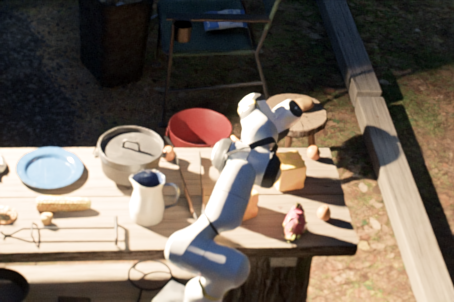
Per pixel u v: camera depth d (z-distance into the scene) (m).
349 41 6.599
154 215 4.034
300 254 4.076
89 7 6.017
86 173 4.261
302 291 4.388
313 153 4.446
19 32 6.487
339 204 4.269
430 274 5.046
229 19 5.622
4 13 6.631
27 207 4.071
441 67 6.659
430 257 5.139
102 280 4.454
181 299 3.861
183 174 4.317
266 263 4.216
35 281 4.413
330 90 6.330
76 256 3.926
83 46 6.204
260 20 5.649
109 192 4.185
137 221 4.046
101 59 6.041
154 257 3.986
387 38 6.869
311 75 6.440
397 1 7.265
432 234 5.271
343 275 5.108
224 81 6.295
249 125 3.758
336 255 4.109
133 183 4.011
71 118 5.860
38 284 4.401
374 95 6.208
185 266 3.511
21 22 6.575
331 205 4.259
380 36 6.880
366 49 6.738
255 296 4.300
